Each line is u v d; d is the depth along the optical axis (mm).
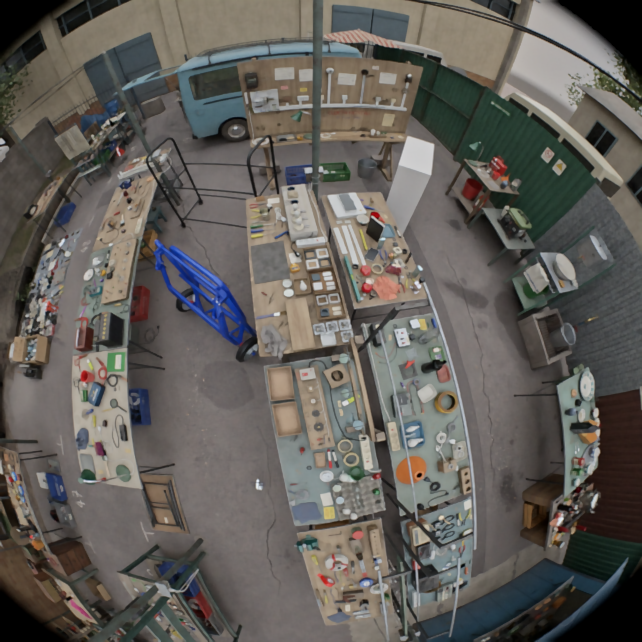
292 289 1745
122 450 1423
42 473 1688
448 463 1334
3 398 2076
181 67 2020
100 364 1634
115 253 1976
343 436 1501
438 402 1511
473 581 1359
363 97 2138
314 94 1190
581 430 1255
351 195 2116
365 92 2064
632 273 1125
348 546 1215
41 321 2535
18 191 2977
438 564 1089
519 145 2107
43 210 2489
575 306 2073
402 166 1892
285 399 1587
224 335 1874
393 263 1902
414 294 1810
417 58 2891
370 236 1986
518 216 2216
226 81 3201
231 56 2073
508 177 2604
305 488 1378
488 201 3023
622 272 1260
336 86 1974
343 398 1588
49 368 2326
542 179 2019
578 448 1308
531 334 2312
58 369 2330
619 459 1058
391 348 1700
